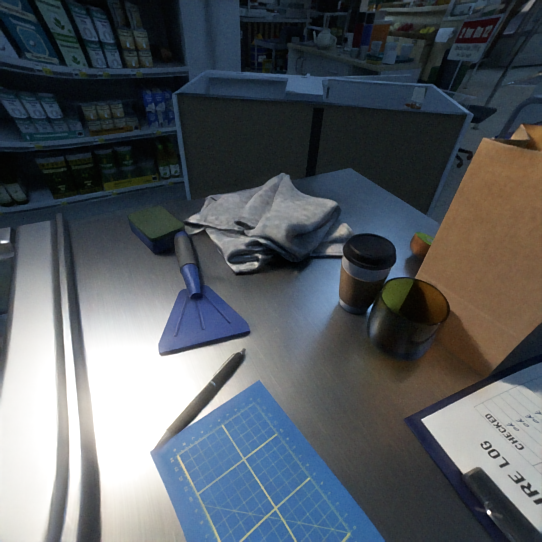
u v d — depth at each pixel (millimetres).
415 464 314
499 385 378
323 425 340
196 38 1901
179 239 529
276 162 1552
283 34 3154
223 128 1470
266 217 497
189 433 325
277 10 4611
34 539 261
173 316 434
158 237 526
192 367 384
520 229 302
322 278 512
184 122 1469
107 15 1892
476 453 321
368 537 269
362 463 313
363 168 1531
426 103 1779
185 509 277
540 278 306
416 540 274
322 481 297
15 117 1783
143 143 2516
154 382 368
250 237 501
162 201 2435
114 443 318
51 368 359
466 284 366
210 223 579
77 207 2165
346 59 2493
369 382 379
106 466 303
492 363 375
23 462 293
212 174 1625
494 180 304
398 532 276
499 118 4459
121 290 475
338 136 1445
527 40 3612
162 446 315
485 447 326
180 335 411
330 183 765
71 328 384
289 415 346
